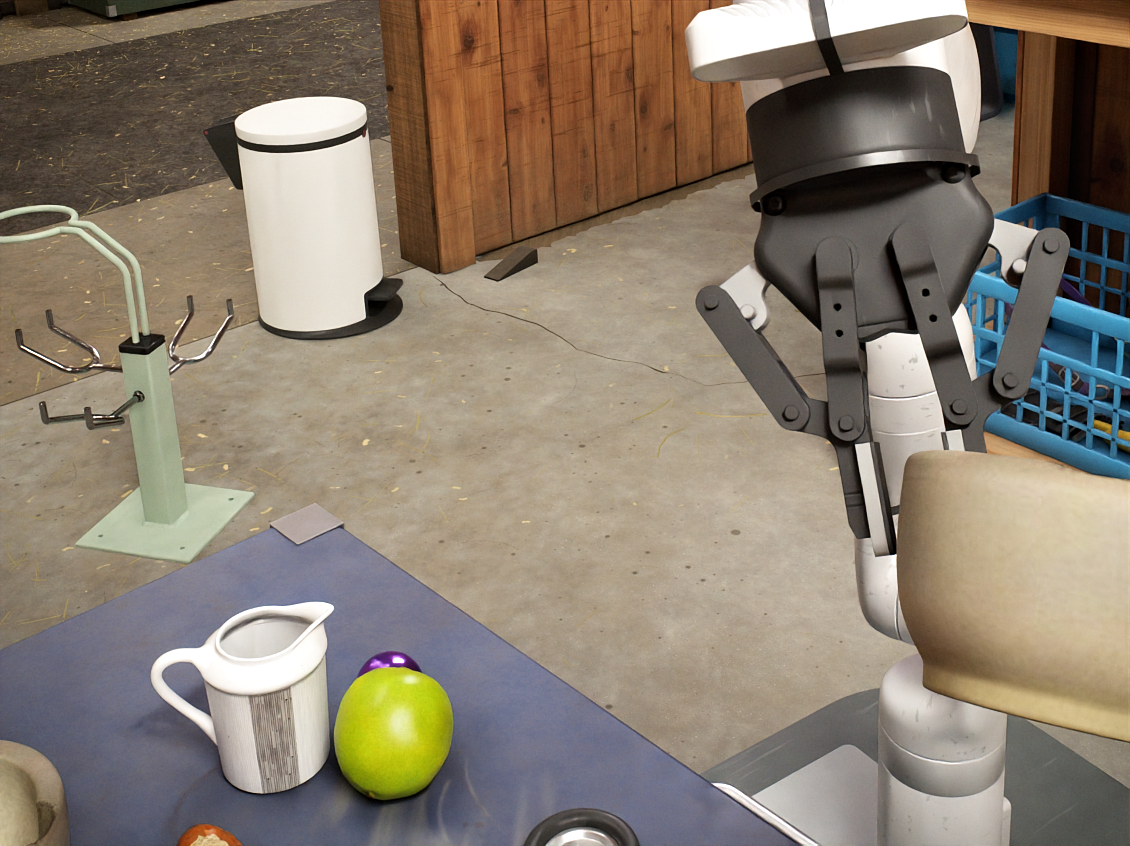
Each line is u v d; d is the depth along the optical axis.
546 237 3.420
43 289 3.258
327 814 0.834
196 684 0.950
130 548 2.233
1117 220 2.302
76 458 2.519
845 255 0.508
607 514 2.274
